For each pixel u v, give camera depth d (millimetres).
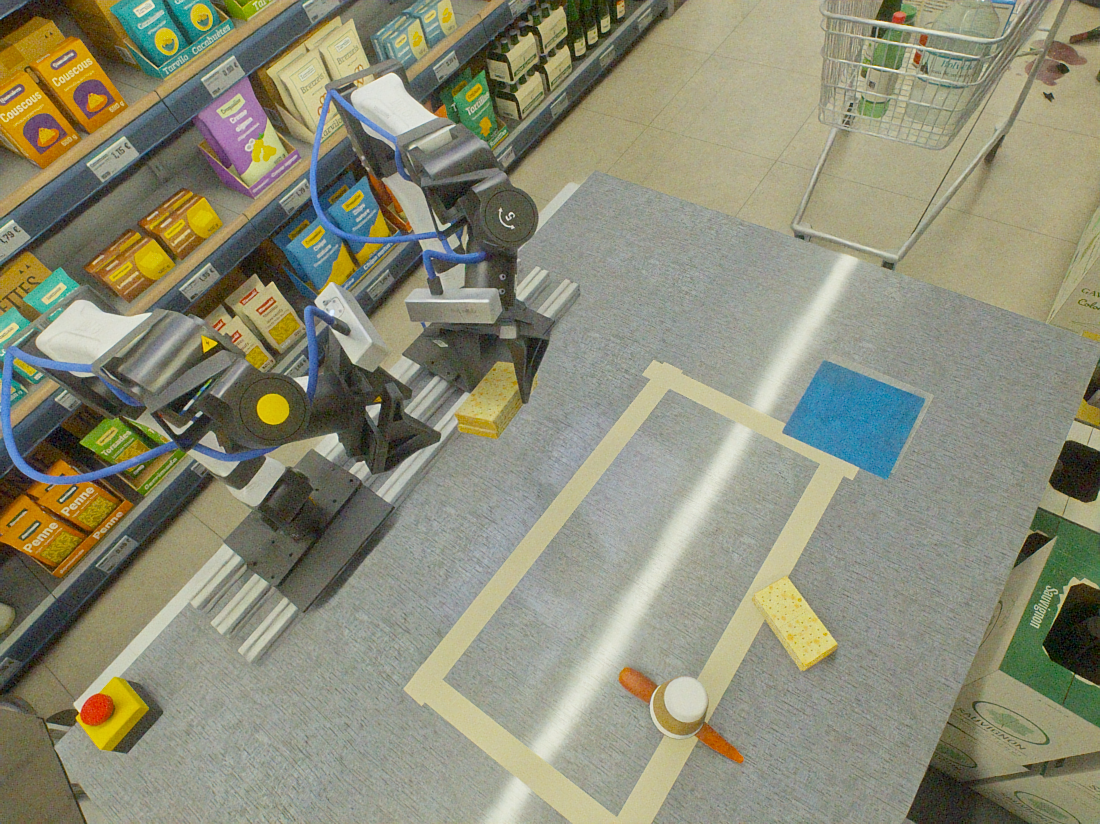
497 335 1139
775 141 2733
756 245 1214
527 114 2857
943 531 888
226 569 999
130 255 1862
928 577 860
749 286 1166
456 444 1089
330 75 2192
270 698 915
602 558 946
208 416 522
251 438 492
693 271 1205
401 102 756
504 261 693
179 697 936
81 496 1941
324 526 993
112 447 2028
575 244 1291
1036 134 2520
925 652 814
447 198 681
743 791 768
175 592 2066
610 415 1071
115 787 883
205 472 2188
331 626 956
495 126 2737
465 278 706
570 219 1331
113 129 1666
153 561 2140
